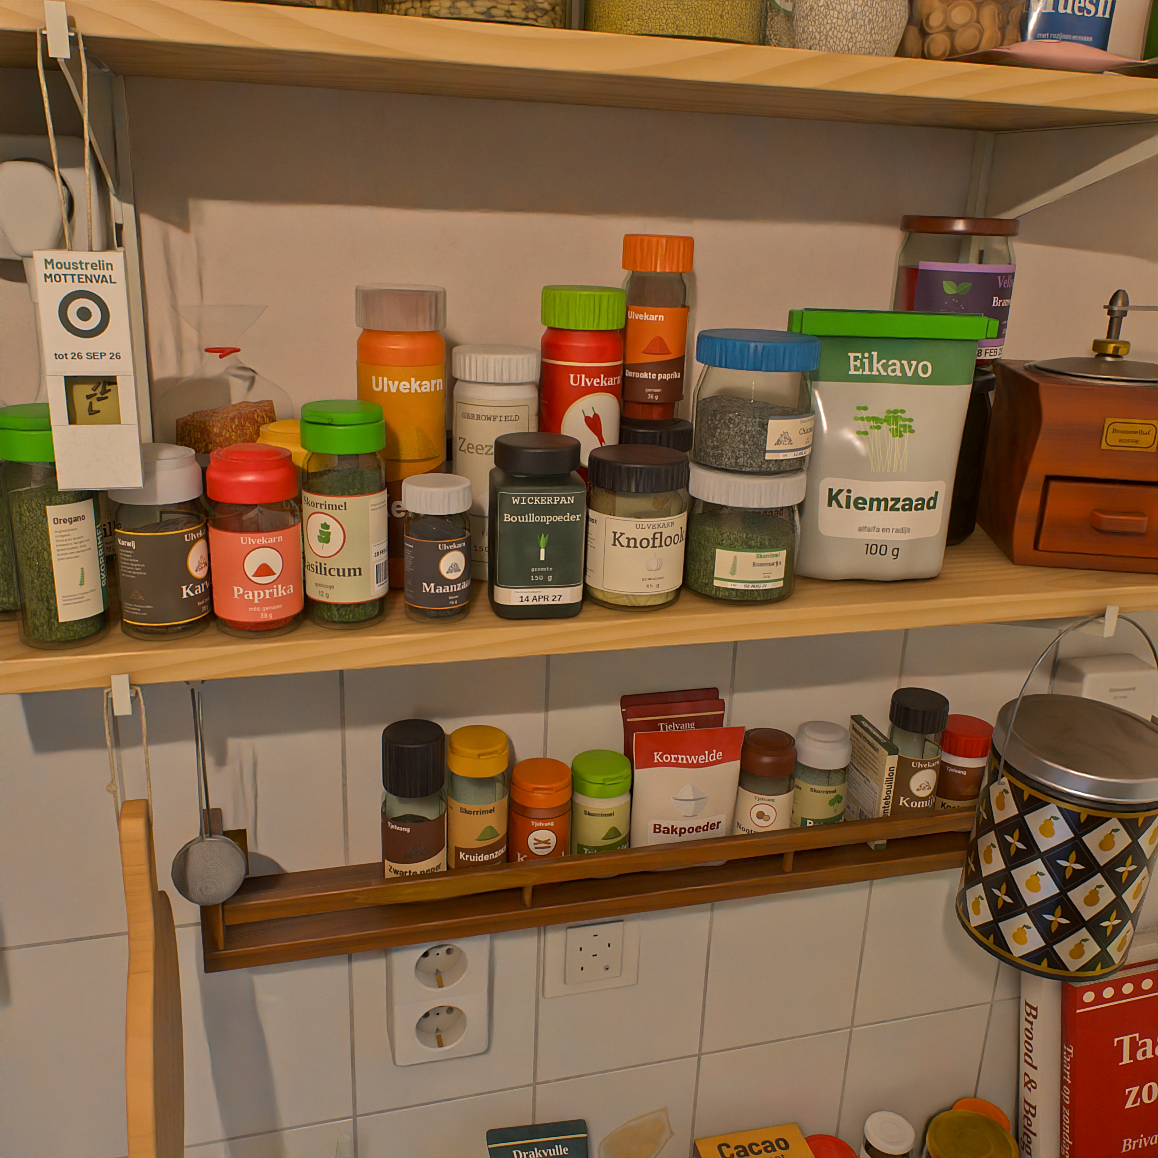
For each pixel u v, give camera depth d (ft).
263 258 2.286
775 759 2.760
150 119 2.154
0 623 1.927
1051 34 2.332
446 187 2.340
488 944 2.793
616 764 2.706
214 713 2.548
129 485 1.708
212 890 2.166
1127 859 2.310
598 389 2.200
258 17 1.599
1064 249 2.786
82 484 1.689
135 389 1.679
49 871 2.557
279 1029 2.853
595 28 1.945
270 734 2.601
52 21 1.500
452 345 2.445
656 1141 3.324
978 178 2.621
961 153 2.632
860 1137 3.565
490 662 2.697
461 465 2.182
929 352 2.233
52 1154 2.785
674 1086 3.281
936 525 2.291
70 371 1.636
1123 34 2.651
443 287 2.402
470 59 1.692
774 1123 3.440
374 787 2.716
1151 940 3.504
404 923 2.546
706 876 2.771
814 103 2.083
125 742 2.512
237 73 1.960
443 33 1.671
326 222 2.297
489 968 2.973
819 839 2.789
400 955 2.729
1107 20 2.356
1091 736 2.403
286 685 2.574
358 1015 2.905
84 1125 2.785
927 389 2.233
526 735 2.786
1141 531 2.366
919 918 3.342
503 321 2.459
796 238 2.585
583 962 3.008
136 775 2.543
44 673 1.801
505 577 2.003
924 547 2.298
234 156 2.213
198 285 2.268
